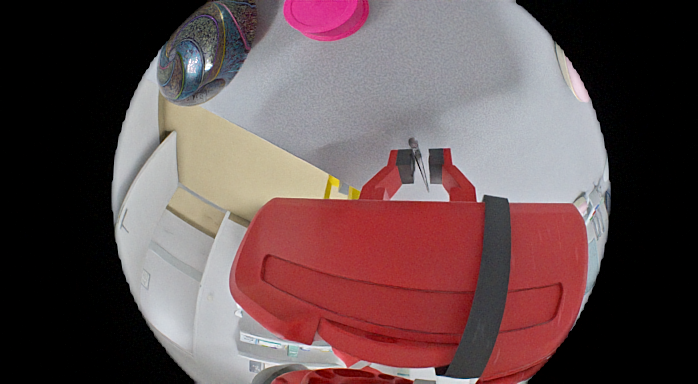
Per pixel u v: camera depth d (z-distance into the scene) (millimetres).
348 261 71
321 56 84
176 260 1699
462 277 52
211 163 1285
